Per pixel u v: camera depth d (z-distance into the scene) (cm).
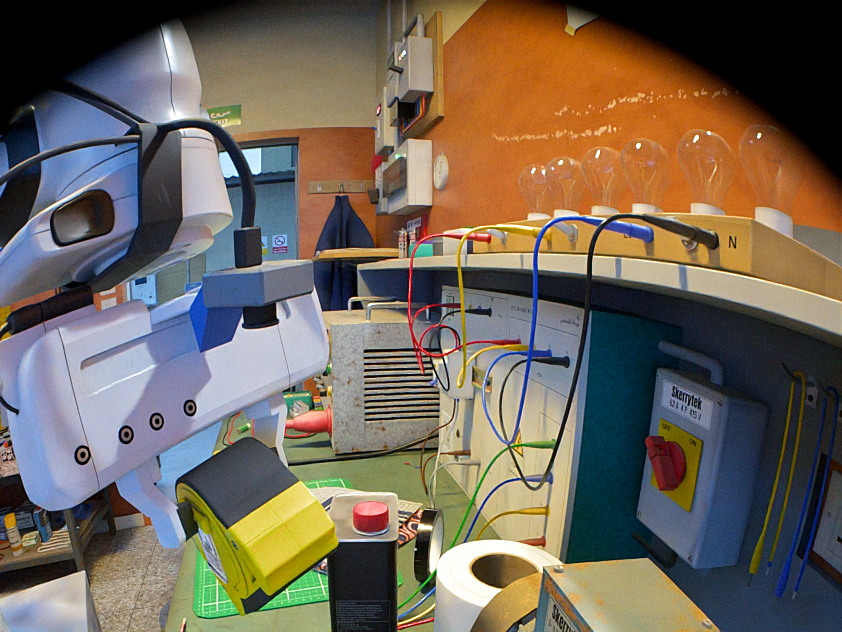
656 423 57.8
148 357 22.3
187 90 16.6
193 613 75.6
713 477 49.9
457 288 94.7
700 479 51.9
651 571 38.4
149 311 21.5
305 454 129.3
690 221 28.2
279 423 31.0
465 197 122.4
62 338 18.1
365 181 223.6
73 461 19.9
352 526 51.9
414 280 156.3
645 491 62.6
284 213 451.2
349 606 53.0
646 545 69.5
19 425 18.8
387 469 119.9
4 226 20.0
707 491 51.1
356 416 122.7
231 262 469.5
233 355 26.3
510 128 87.6
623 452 65.9
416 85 116.4
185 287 470.5
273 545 26.1
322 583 81.0
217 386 25.8
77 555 237.0
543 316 64.9
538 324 66.8
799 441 43.4
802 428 42.5
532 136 80.5
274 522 26.3
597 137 61.9
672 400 53.8
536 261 34.6
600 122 59.3
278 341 28.8
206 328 22.4
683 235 26.4
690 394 50.4
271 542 26.0
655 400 57.0
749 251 24.0
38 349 17.4
